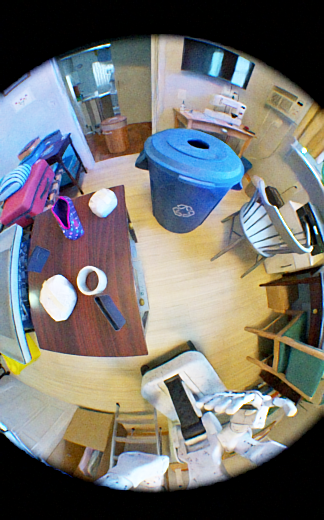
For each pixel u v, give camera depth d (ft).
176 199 2.200
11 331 1.152
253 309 3.315
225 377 2.847
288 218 2.095
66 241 1.465
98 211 1.375
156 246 3.706
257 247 2.225
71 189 4.220
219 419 1.864
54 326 1.245
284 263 2.530
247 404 0.292
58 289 1.141
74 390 2.662
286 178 2.320
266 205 1.405
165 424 2.357
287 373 1.135
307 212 1.415
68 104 1.254
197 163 1.421
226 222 3.887
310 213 1.330
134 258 3.638
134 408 2.603
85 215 1.535
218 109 2.010
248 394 0.321
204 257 3.647
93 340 1.234
